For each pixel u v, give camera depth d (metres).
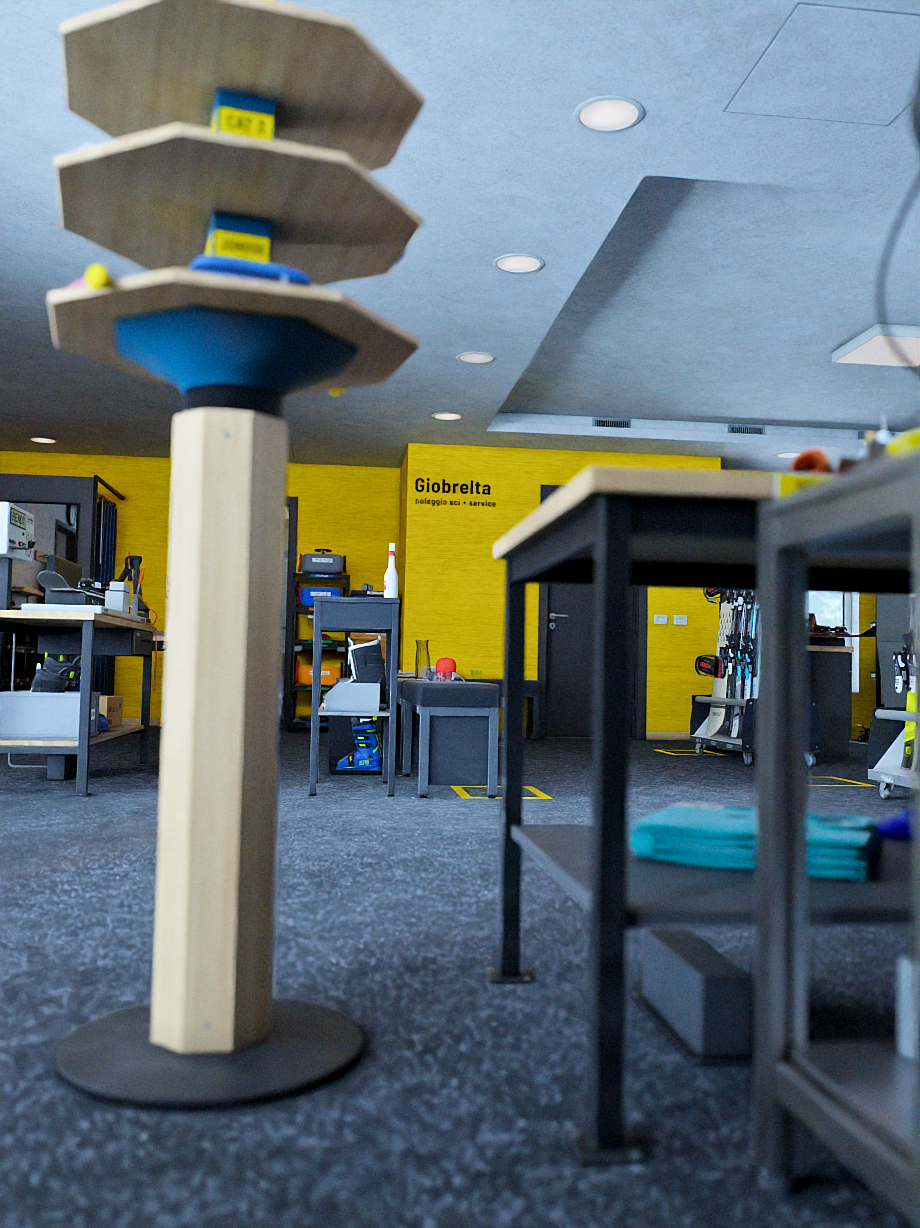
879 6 3.056
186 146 1.321
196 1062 1.385
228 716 1.444
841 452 9.029
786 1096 1.082
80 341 1.534
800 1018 1.122
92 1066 1.379
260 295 1.330
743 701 6.660
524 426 8.522
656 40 3.241
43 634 5.279
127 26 1.375
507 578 1.914
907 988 1.097
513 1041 1.560
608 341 6.705
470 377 6.974
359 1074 1.420
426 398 7.532
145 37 1.398
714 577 1.961
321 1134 1.234
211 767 1.438
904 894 1.348
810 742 6.623
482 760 4.613
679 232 5.041
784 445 8.804
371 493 10.075
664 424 8.734
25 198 4.432
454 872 2.874
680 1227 1.042
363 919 2.308
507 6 3.091
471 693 4.594
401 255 1.720
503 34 3.227
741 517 1.257
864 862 1.423
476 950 2.069
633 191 4.253
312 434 8.758
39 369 6.996
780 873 1.127
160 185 1.429
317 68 1.462
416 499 8.987
